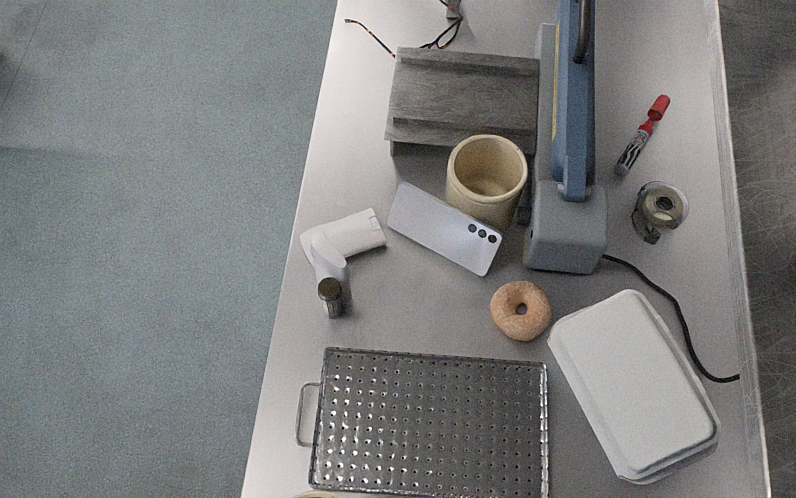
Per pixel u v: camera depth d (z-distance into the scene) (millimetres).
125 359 1945
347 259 1089
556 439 978
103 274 2052
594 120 1139
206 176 2199
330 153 1171
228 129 2275
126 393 1905
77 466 1822
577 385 962
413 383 1004
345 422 979
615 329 947
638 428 907
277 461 959
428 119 1111
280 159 2230
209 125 2280
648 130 1174
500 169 1110
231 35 2441
